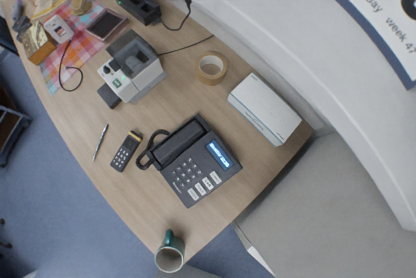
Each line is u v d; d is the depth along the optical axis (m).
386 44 0.102
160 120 0.582
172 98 0.593
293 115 0.526
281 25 0.110
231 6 0.112
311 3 0.115
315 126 0.561
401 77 0.104
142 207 0.544
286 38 0.108
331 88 0.103
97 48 0.623
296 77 0.119
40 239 1.203
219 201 0.549
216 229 0.536
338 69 0.106
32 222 1.222
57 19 0.521
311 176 0.445
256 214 0.541
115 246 1.217
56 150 1.315
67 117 0.583
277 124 0.522
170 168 0.531
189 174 0.521
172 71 0.607
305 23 0.111
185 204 0.523
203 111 0.587
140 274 1.189
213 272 1.198
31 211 1.236
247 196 0.551
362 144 0.105
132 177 0.557
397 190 0.096
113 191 0.549
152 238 0.530
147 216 0.540
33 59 0.576
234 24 0.125
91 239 1.220
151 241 0.529
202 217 0.541
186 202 0.522
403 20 0.081
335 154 0.418
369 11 0.099
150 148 0.570
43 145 1.320
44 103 0.592
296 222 0.343
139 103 0.590
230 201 0.549
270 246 0.345
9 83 1.413
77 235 1.221
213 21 0.573
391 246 0.135
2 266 1.134
